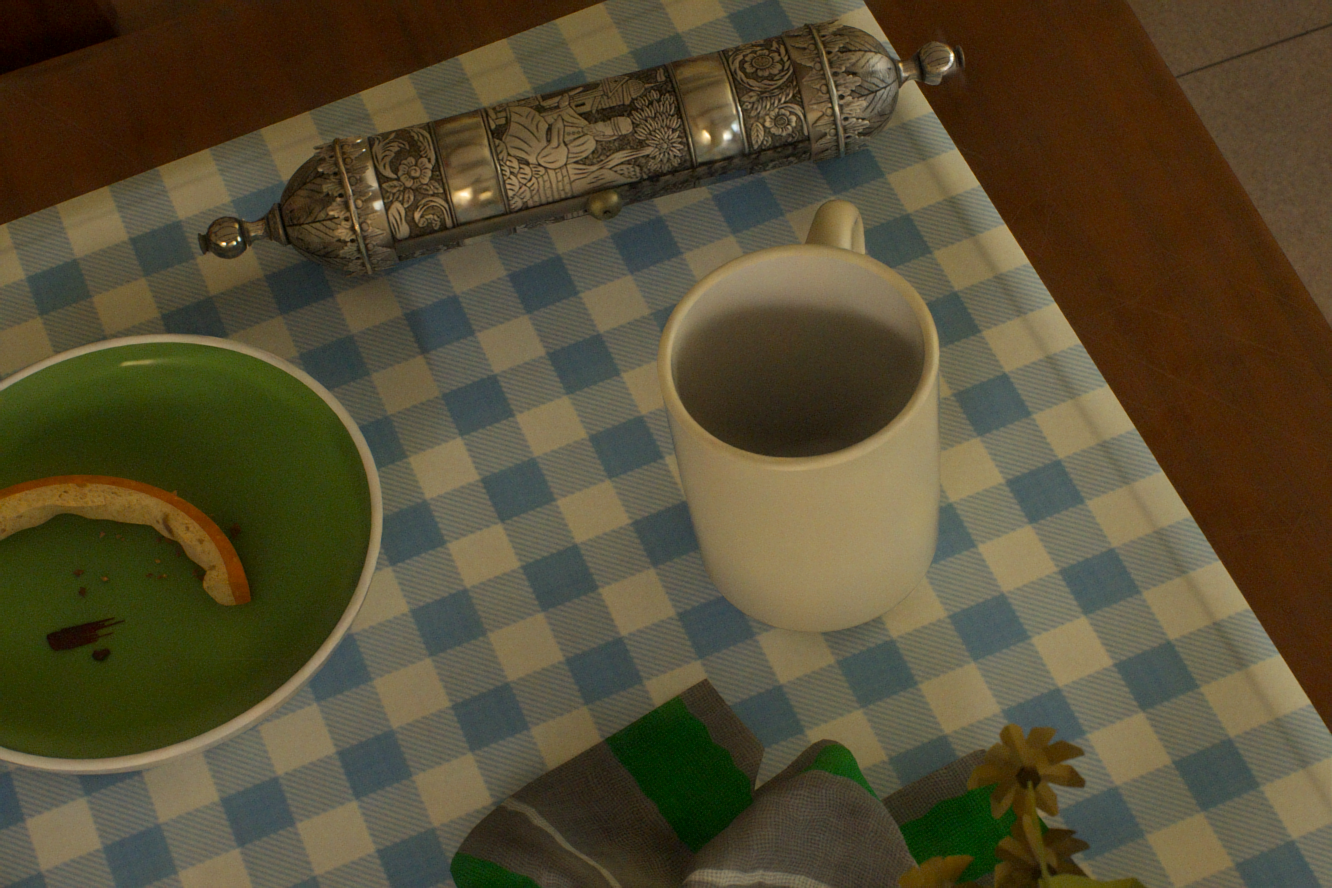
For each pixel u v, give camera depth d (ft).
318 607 3.108
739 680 3.049
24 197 3.511
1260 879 2.871
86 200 3.498
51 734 3.051
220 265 3.423
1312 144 6.556
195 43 3.626
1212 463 3.146
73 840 3.016
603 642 3.090
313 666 3.020
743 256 2.956
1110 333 3.254
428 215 3.301
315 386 3.219
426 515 3.200
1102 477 3.148
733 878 2.815
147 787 3.043
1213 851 2.892
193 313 3.387
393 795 3.011
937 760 2.976
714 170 3.337
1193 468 3.145
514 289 3.364
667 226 3.395
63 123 3.571
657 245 3.381
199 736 2.984
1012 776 2.312
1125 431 3.178
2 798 3.051
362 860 2.972
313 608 3.109
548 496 3.200
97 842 3.012
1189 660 3.014
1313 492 3.114
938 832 2.926
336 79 3.571
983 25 3.524
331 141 3.515
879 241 3.354
